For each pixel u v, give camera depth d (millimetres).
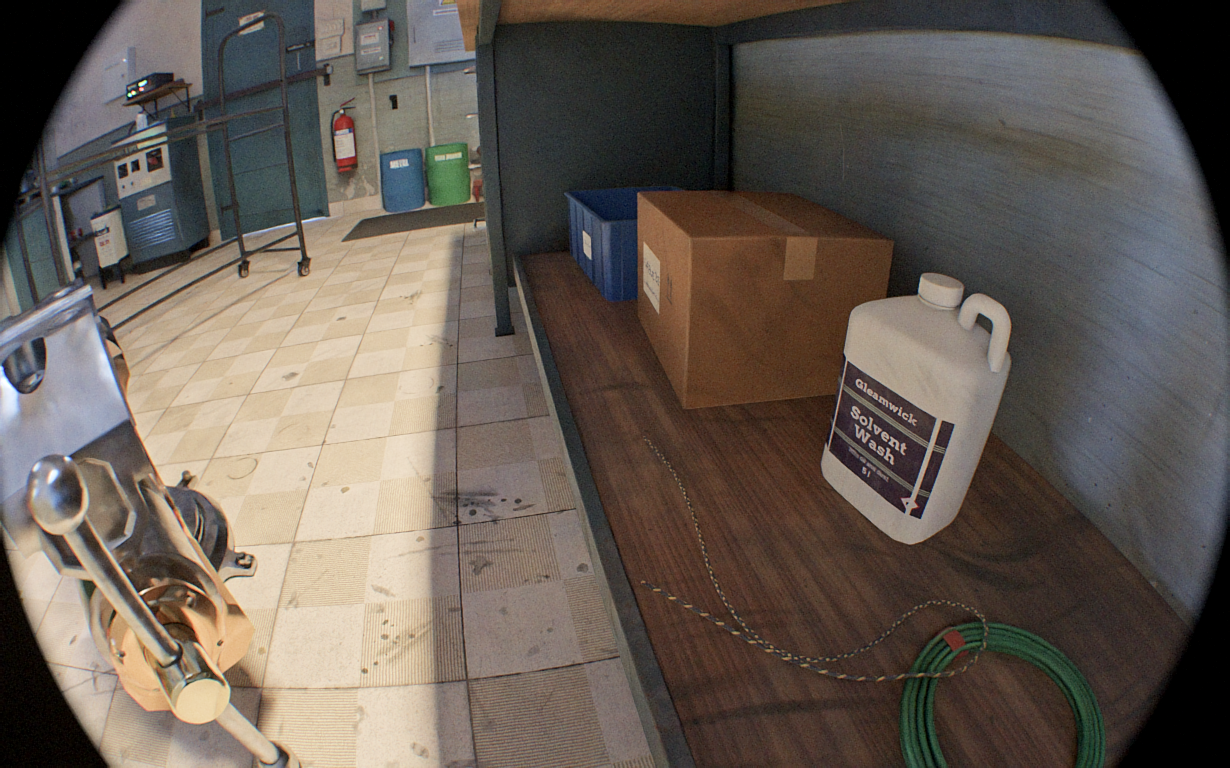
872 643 415
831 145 1026
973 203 691
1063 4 355
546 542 858
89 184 2611
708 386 754
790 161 1198
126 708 467
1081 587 420
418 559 817
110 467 318
